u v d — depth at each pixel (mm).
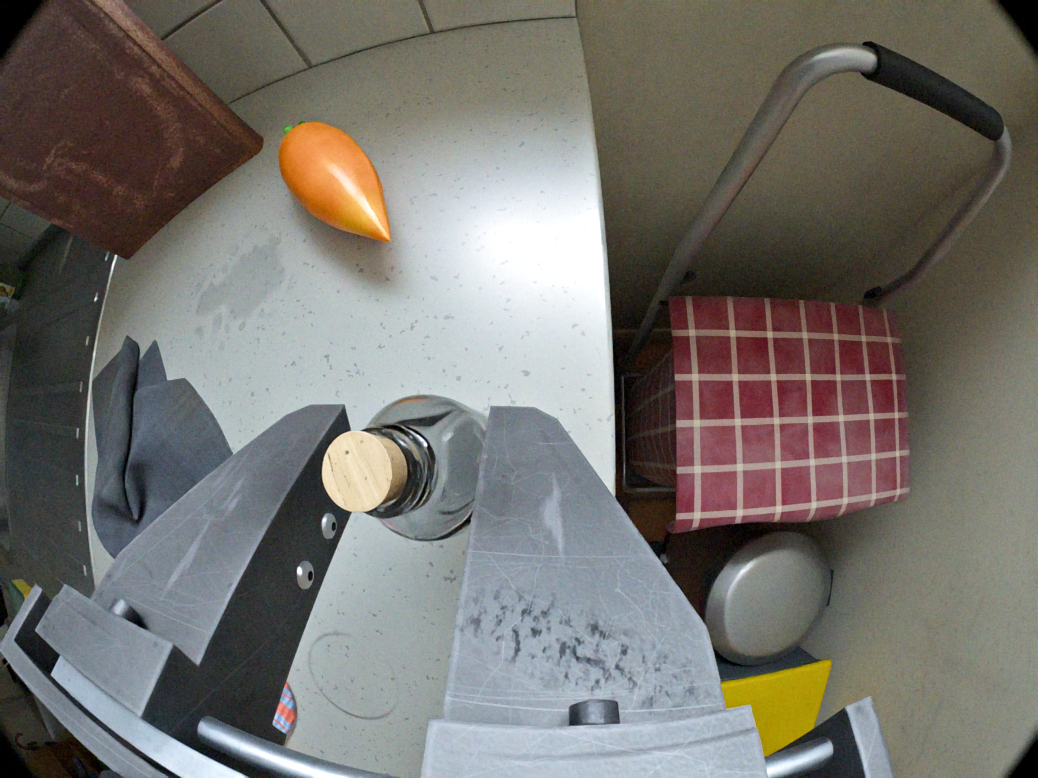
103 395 216
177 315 212
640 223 508
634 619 51
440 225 192
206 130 178
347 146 165
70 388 235
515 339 179
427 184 196
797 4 152
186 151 183
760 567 564
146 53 103
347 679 167
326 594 175
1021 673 116
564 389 174
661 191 432
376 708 164
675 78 261
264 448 84
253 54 198
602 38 229
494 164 193
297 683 170
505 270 184
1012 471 219
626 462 912
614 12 203
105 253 250
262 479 75
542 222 185
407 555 172
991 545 234
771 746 479
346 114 214
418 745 158
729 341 402
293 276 200
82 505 211
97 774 581
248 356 197
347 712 165
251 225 211
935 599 313
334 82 223
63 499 225
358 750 161
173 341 209
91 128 116
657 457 560
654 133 335
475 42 211
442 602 168
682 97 282
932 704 240
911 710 275
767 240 510
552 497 73
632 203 463
